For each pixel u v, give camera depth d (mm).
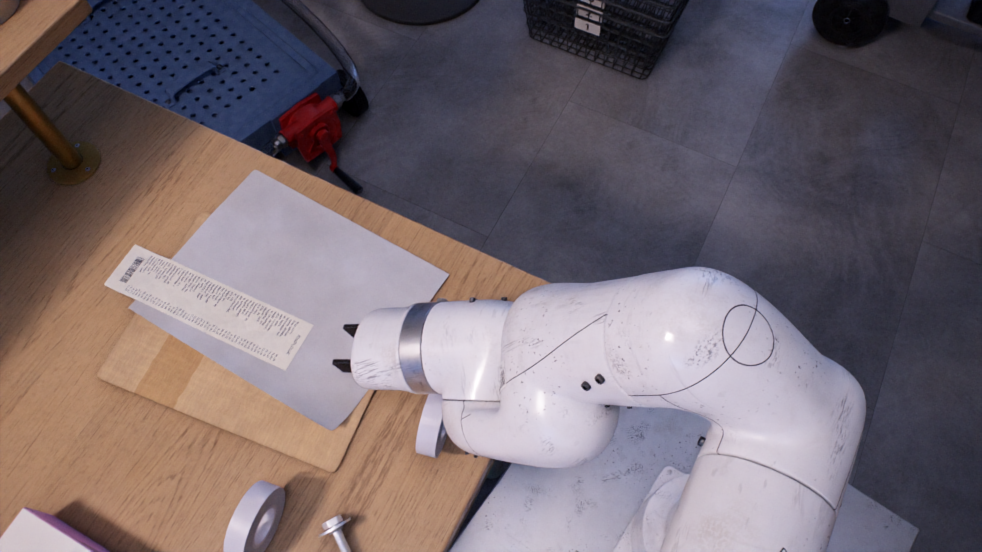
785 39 2037
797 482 382
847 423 402
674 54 2013
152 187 872
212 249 829
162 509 705
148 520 700
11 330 790
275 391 745
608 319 415
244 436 732
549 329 463
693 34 2046
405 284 808
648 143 1878
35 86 944
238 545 629
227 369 764
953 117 1912
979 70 1985
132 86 1743
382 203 1800
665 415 885
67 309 801
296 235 837
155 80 1751
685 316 375
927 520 1457
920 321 1651
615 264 1721
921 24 2062
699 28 2057
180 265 819
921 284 1693
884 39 2036
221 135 906
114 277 817
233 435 737
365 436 736
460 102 1941
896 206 1789
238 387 755
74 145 896
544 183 1824
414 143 1881
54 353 778
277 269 817
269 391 744
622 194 1808
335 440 730
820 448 391
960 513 1462
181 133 908
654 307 387
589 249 1739
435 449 680
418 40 2041
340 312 793
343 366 642
